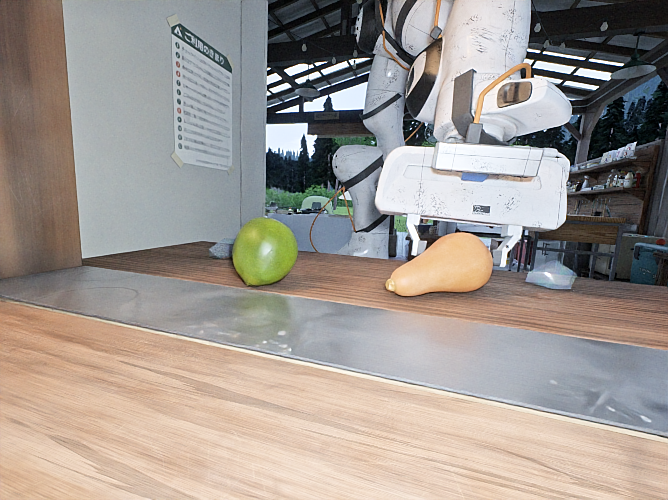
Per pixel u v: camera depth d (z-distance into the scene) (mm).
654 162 3185
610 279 2146
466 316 272
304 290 328
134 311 247
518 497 104
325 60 3524
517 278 436
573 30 2761
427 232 2644
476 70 318
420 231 2436
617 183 3484
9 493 97
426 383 166
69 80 486
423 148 339
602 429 140
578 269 3471
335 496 102
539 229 337
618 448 129
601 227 2154
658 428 139
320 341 210
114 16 543
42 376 159
